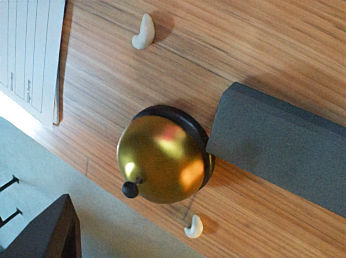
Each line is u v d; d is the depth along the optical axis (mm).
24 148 2300
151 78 266
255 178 258
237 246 302
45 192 2429
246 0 201
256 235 284
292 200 249
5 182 2746
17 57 336
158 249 2007
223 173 272
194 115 261
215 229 306
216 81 237
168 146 238
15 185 2661
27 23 305
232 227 294
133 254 2183
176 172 240
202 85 245
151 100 276
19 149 2346
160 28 241
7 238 3409
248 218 280
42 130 380
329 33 185
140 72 269
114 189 358
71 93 324
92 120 325
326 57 192
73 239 75
